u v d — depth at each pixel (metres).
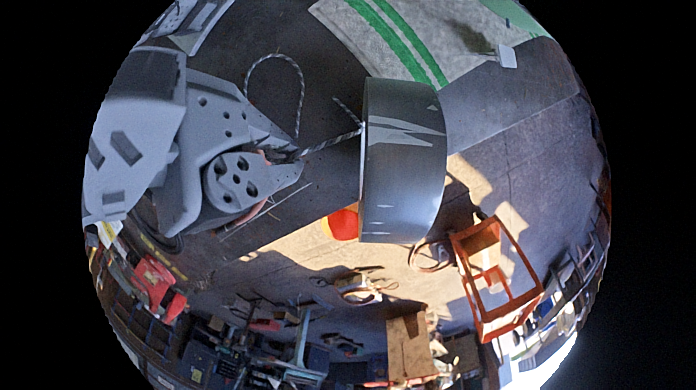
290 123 0.226
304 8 0.140
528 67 0.138
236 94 0.072
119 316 1.485
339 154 0.249
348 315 2.473
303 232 1.535
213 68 0.177
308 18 0.149
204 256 0.421
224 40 0.155
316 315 2.549
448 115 0.207
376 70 0.181
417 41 0.156
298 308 2.257
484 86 0.176
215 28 0.140
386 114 0.100
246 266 1.920
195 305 3.337
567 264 1.531
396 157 0.101
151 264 0.491
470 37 0.139
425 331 1.871
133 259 0.424
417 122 0.099
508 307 0.701
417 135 0.099
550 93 0.146
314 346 3.626
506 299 2.335
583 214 1.222
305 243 1.611
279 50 0.172
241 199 0.056
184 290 2.861
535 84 0.150
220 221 0.064
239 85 0.195
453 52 0.156
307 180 0.274
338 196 0.288
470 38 0.140
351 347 3.099
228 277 2.138
